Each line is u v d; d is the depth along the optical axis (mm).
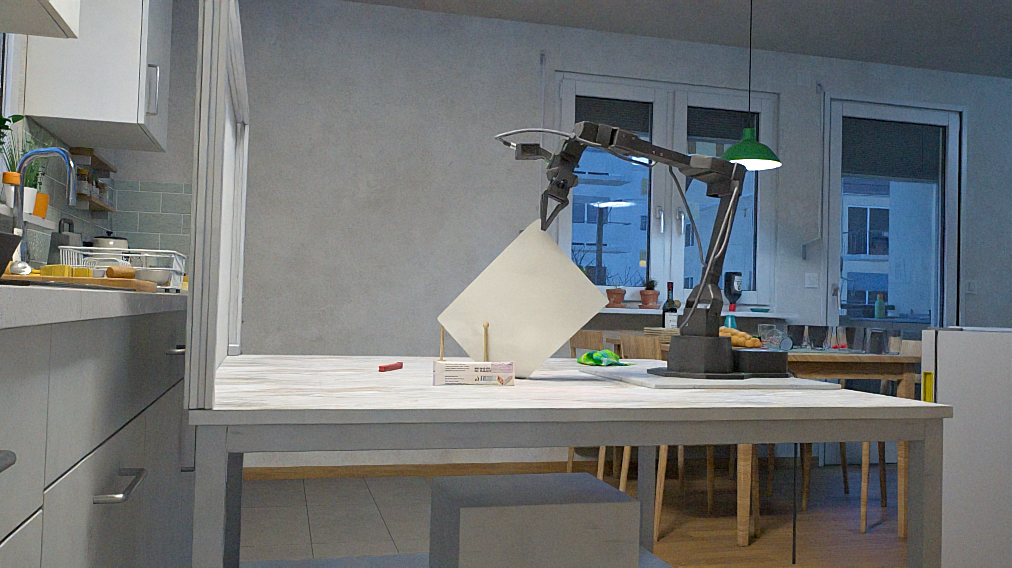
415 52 4515
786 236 5058
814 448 5075
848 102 5210
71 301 748
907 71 5301
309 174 4361
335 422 1135
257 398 1231
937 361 2869
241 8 4294
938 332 2857
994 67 5264
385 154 4462
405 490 4106
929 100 5338
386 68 4474
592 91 4766
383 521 3512
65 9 1756
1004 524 2724
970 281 5376
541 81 4690
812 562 3103
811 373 3380
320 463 4344
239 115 2074
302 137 4356
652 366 2179
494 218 4605
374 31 4462
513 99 4647
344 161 4408
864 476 3554
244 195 2166
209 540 1099
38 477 739
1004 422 2736
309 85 4371
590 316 1682
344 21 4423
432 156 4526
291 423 1120
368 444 1156
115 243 3306
